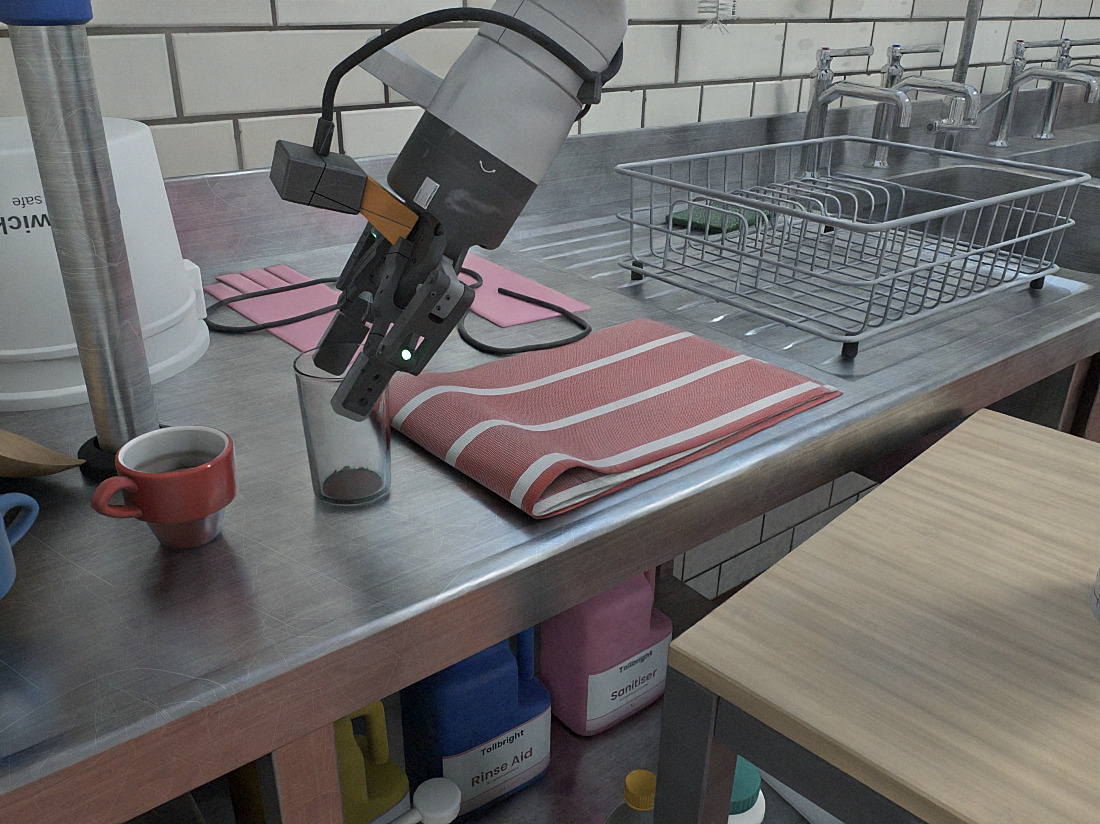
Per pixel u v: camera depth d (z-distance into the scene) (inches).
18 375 26.35
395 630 18.28
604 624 48.64
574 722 51.72
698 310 36.50
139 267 27.59
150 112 36.67
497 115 18.68
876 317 35.95
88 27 34.29
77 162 19.93
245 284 37.42
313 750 19.21
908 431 29.28
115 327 21.67
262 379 28.87
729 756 20.99
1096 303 37.49
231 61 37.91
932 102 70.04
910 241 46.12
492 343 32.08
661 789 21.64
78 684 16.35
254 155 39.87
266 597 18.75
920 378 29.85
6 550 16.99
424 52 43.15
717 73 55.58
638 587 49.92
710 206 35.75
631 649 50.93
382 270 20.88
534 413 26.42
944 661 19.51
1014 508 25.33
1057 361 35.10
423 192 19.09
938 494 25.97
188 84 37.18
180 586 19.03
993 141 74.41
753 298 34.87
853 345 31.70
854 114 64.47
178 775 16.21
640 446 24.45
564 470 21.59
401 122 43.68
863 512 25.00
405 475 23.46
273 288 36.32
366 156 43.18
